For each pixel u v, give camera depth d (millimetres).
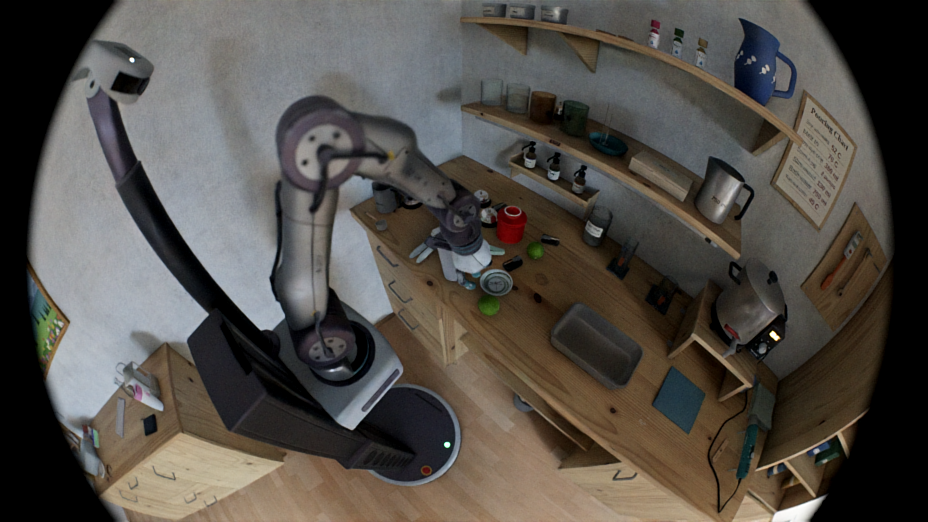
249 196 768
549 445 1244
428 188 353
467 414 1386
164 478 390
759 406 447
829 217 235
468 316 780
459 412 1394
